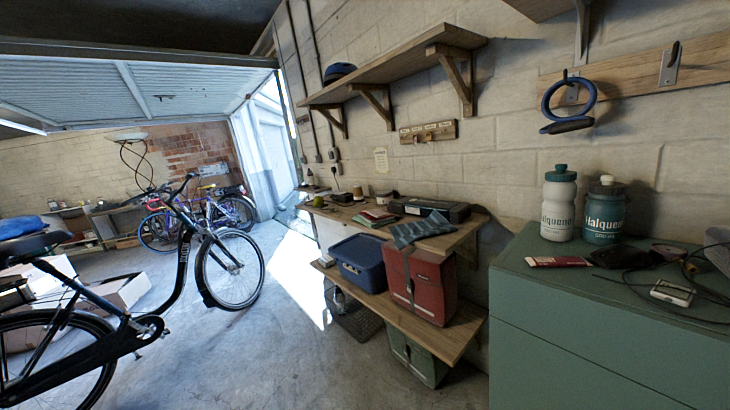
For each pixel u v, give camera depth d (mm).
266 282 2274
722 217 486
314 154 1838
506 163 789
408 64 805
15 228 2852
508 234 853
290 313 1784
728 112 446
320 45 1380
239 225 4314
